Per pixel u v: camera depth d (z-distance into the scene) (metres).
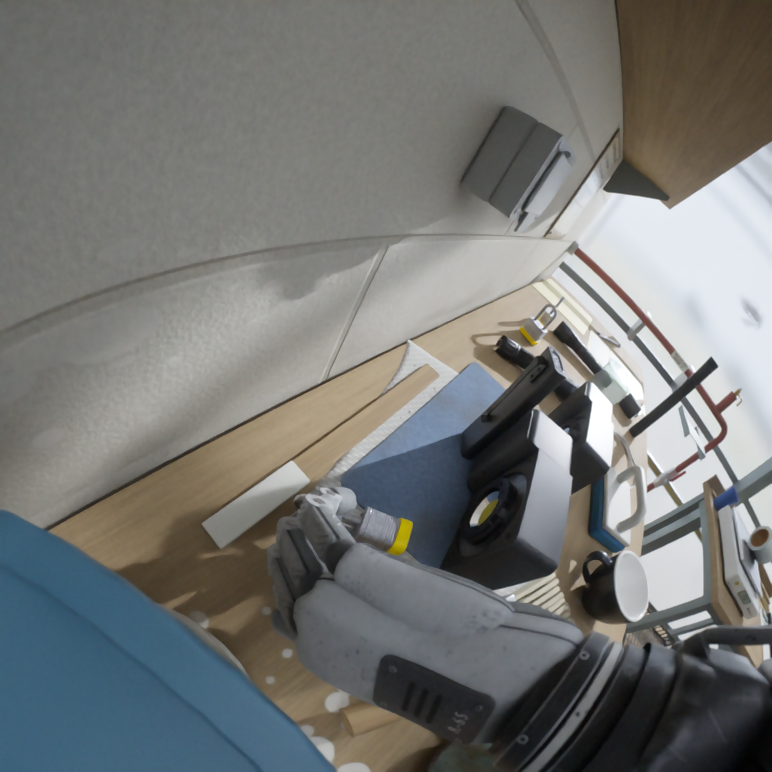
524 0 0.090
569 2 0.097
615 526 0.315
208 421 0.237
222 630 0.152
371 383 0.348
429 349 0.428
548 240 0.647
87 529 0.146
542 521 0.193
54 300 0.080
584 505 0.360
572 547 0.307
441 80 0.129
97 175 0.065
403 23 0.085
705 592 0.493
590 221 0.949
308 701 0.138
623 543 0.307
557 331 0.651
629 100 0.272
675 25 0.078
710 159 0.226
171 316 0.140
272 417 0.275
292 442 0.268
